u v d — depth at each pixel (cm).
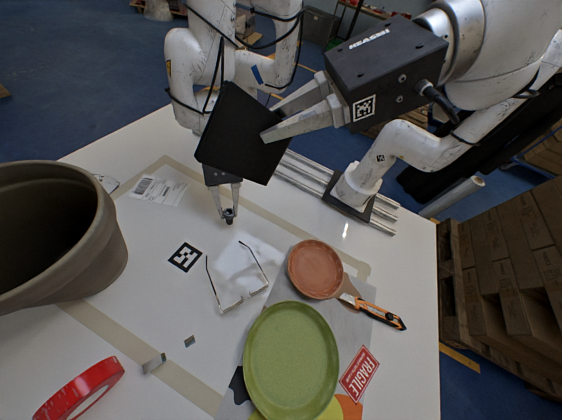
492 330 106.0
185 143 70.6
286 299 47.5
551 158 228.2
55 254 42.1
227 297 45.5
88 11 285.7
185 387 35.9
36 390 32.4
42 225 38.9
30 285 23.4
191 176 62.9
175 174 62.2
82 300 40.1
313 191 66.7
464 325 114.6
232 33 33.5
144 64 234.0
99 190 31.8
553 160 228.6
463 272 134.3
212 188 48.3
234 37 34.7
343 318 47.6
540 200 112.2
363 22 385.7
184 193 58.8
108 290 41.9
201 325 41.6
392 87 18.5
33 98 169.2
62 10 271.8
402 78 17.6
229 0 30.0
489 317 109.9
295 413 35.7
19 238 36.5
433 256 63.5
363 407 39.1
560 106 112.6
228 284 47.1
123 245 41.2
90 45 234.8
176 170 63.1
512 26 16.4
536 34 16.9
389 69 17.2
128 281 43.5
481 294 116.4
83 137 156.0
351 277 53.9
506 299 103.6
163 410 33.9
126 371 35.6
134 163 61.5
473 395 108.0
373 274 55.8
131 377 35.3
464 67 18.7
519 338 93.3
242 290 46.9
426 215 171.4
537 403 111.8
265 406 35.2
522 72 18.8
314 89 23.8
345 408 38.4
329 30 345.3
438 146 42.9
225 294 45.8
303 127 22.7
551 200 107.1
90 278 32.9
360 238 62.0
